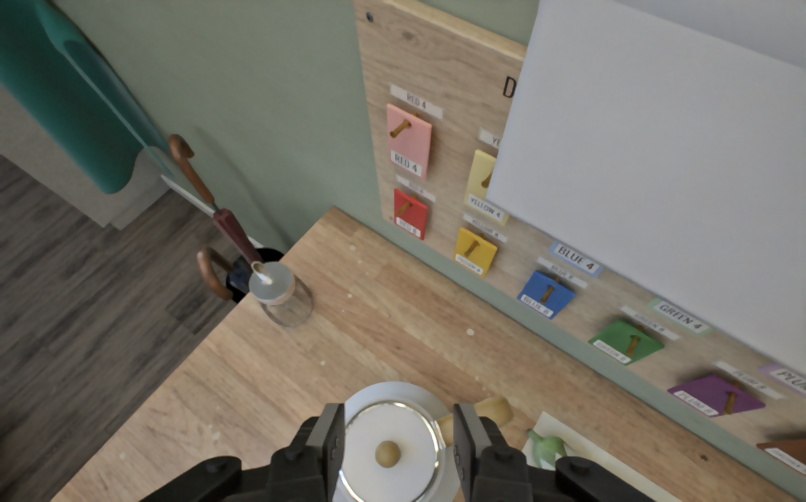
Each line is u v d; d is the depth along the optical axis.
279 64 0.488
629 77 0.112
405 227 0.544
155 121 1.112
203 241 1.768
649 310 0.389
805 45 0.085
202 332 1.591
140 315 1.630
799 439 0.401
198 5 0.498
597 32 0.108
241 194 1.156
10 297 1.682
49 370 1.545
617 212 0.153
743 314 0.153
